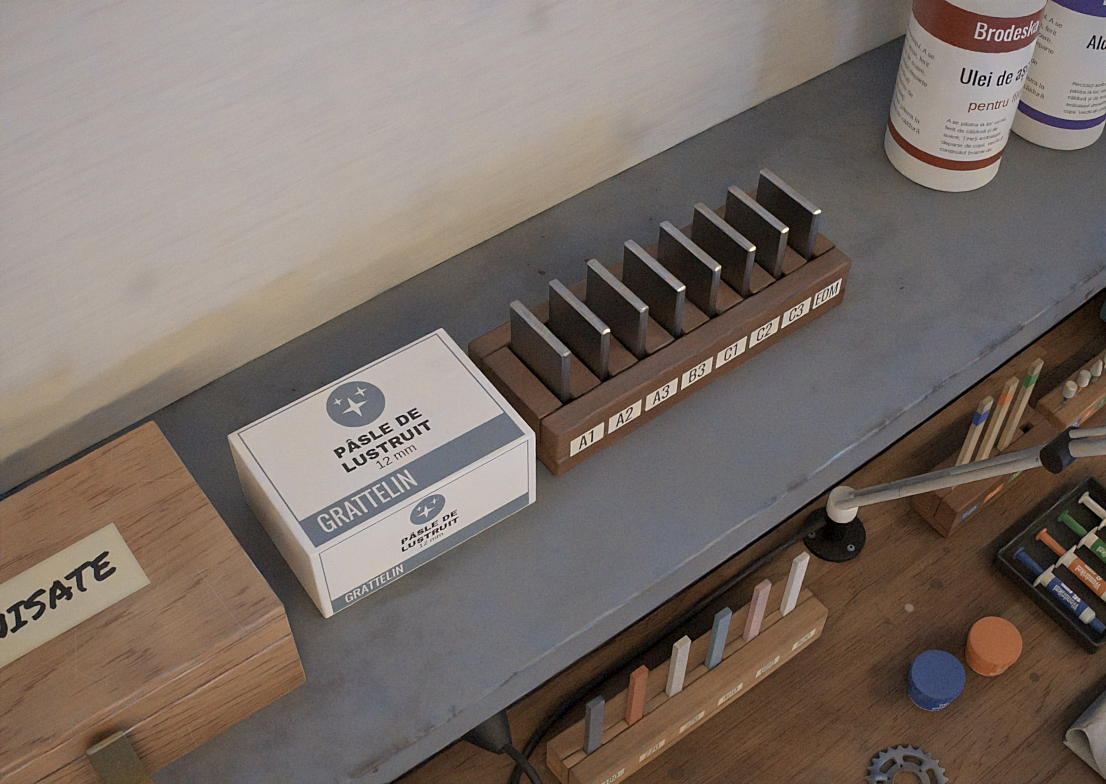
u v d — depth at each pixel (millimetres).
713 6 709
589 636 569
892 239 717
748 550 1203
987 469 963
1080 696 1099
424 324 675
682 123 760
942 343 668
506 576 578
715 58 740
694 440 627
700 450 623
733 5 719
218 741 524
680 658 1016
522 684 557
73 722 462
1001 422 1166
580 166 727
